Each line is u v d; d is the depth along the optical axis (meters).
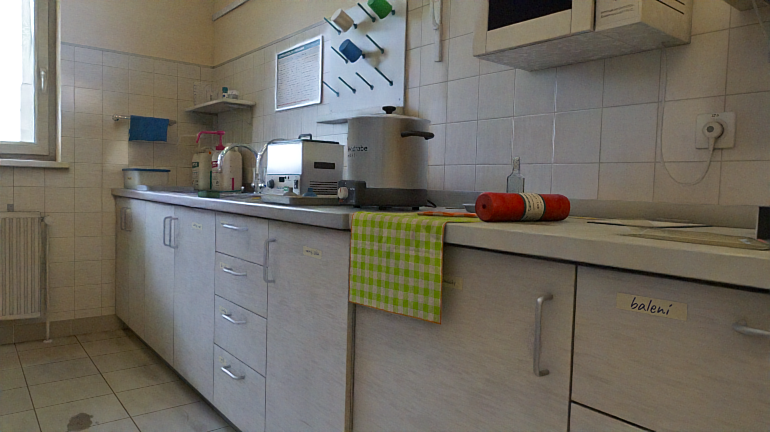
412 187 1.514
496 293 0.983
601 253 0.793
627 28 1.164
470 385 1.035
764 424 0.655
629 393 0.788
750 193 1.177
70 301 3.226
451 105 1.895
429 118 1.985
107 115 3.291
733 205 1.189
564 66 1.538
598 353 0.826
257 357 1.741
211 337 2.065
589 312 0.837
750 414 0.666
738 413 0.677
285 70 2.851
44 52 3.211
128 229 3.089
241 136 3.323
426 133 1.480
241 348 1.842
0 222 2.887
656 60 1.334
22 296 2.969
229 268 1.895
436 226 1.061
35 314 3.013
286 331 1.583
